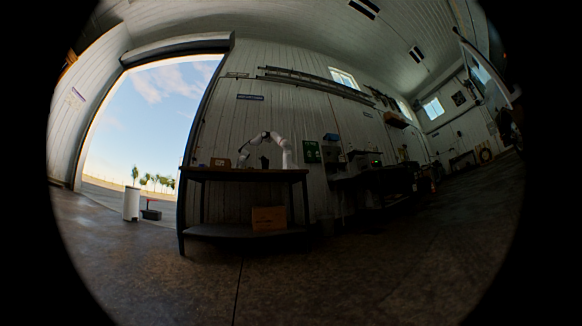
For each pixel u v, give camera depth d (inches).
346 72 154.21
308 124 92.54
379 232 42.81
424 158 148.69
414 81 170.64
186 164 55.63
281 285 20.22
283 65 115.75
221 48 100.72
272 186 69.09
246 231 42.30
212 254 33.06
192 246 35.50
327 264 28.19
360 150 88.48
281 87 99.63
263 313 11.13
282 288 19.05
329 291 16.35
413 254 17.61
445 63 94.43
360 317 7.45
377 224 54.42
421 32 72.51
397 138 130.05
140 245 19.00
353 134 103.71
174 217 80.14
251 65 103.34
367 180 89.54
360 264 23.90
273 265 30.26
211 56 100.76
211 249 37.16
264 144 77.09
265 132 60.86
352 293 13.96
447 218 22.73
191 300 9.70
